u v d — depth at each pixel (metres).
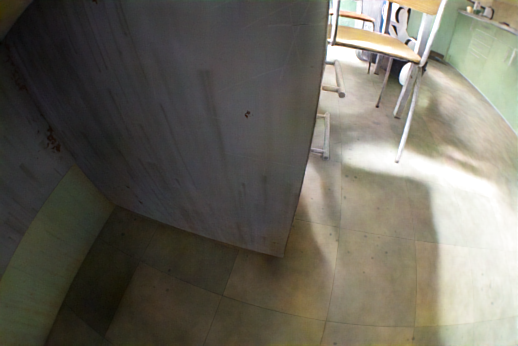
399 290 0.455
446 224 0.548
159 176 0.388
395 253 0.533
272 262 0.579
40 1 0.134
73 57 0.209
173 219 0.563
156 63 0.193
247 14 0.134
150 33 0.166
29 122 0.337
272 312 0.485
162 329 0.464
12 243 0.310
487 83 1.134
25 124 0.327
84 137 0.377
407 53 0.519
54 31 0.175
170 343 0.437
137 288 0.546
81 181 0.582
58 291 0.481
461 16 1.271
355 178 0.742
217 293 0.532
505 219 0.463
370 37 0.628
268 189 0.306
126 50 0.187
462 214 0.553
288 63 0.158
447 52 1.832
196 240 0.646
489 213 0.513
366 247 0.566
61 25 0.167
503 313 0.245
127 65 0.204
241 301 0.513
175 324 0.475
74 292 0.522
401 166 0.754
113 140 0.343
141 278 0.568
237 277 0.559
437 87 1.275
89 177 0.575
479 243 0.454
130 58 0.195
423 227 0.565
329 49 1.776
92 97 0.266
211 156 0.288
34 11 0.147
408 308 0.411
